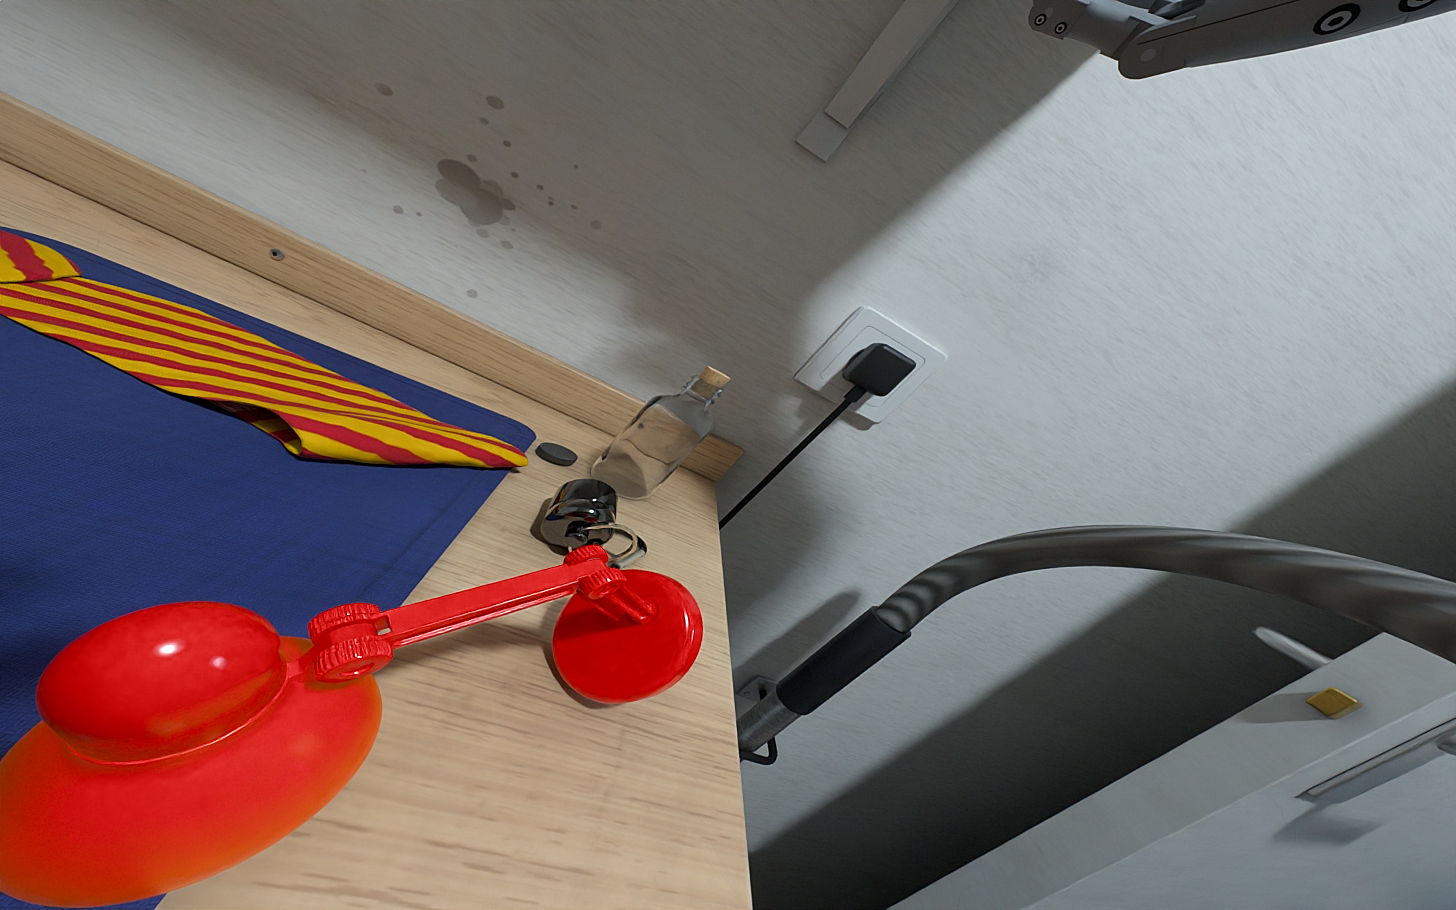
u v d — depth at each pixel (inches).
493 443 8.18
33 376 5.08
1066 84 11.31
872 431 14.93
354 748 2.85
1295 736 11.51
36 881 2.04
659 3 10.19
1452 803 14.37
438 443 7.21
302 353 8.63
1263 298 13.91
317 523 5.17
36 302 6.09
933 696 20.66
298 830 2.96
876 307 13.28
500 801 3.67
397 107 10.66
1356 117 12.02
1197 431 15.73
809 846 25.28
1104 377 14.66
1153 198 12.53
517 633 5.28
